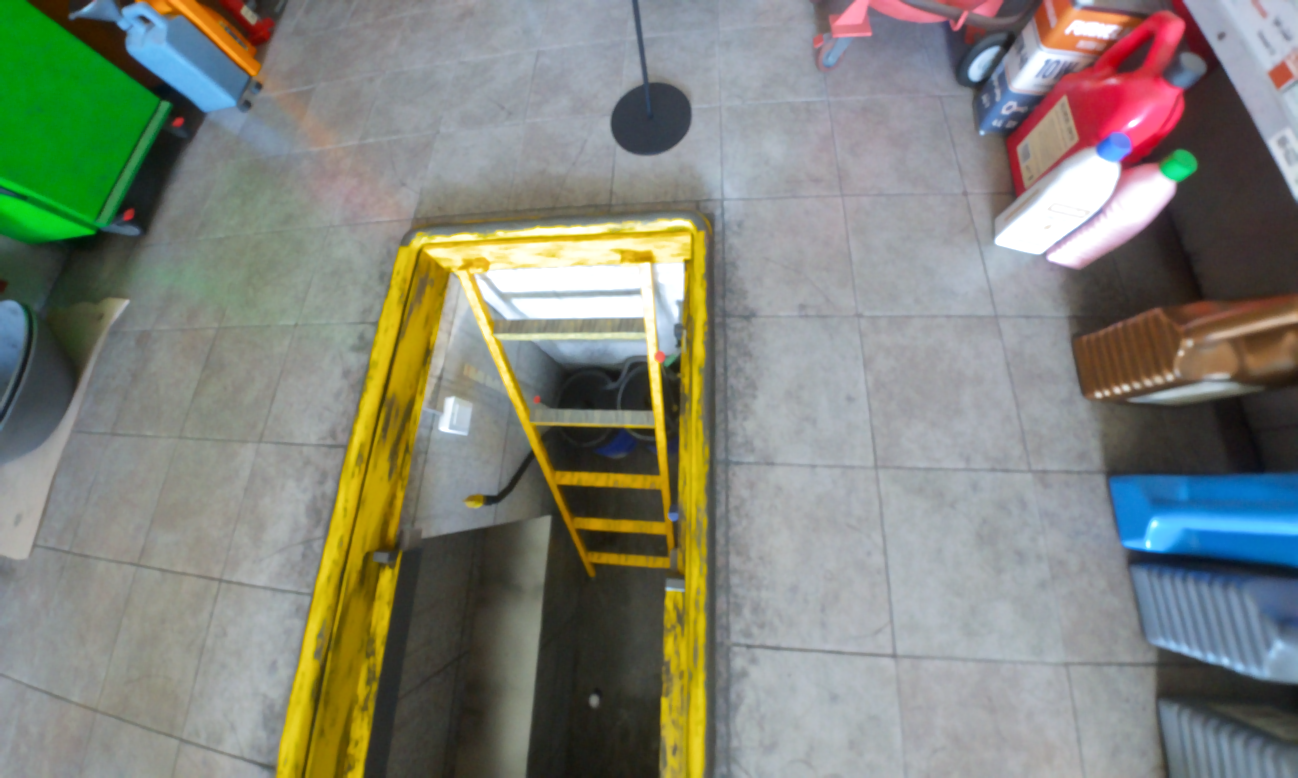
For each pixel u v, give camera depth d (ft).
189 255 3.299
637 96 3.059
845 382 2.235
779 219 2.600
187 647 2.272
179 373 2.914
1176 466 1.879
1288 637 1.168
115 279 3.373
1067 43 1.973
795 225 2.572
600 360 5.438
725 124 2.898
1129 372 1.778
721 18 3.253
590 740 6.102
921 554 1.936
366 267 2.951
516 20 3.609
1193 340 1.511
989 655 1.774
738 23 3.210
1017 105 2.355
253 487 2.532
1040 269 2.277
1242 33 1.442
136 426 2.826
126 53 3.663
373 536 2.457
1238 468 1.830
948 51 2.855
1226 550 1.450
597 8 3.505
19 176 2.614
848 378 2.239
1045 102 2.202
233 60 3.828
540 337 3.357
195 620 2.316
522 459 4.552
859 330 2.317
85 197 3.014
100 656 2.326
